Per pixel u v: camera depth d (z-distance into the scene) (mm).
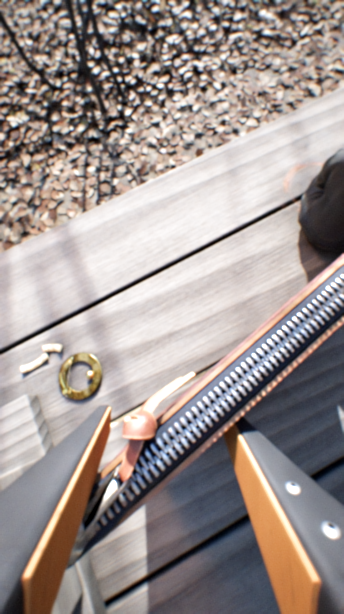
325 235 254
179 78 1857
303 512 56
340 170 204
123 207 321
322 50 1838
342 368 248
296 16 1953
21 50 1539
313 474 235
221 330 267
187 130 1632
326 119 337
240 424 94
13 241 1483
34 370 270
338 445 230
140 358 265
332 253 283
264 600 203
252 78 1827
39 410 253
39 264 307
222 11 1938
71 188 1563
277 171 319
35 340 280
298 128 336
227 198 314
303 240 290
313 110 343
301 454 230
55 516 54
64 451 74
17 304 294
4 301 296
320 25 1927
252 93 1714
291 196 308
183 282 286
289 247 289
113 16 1822
